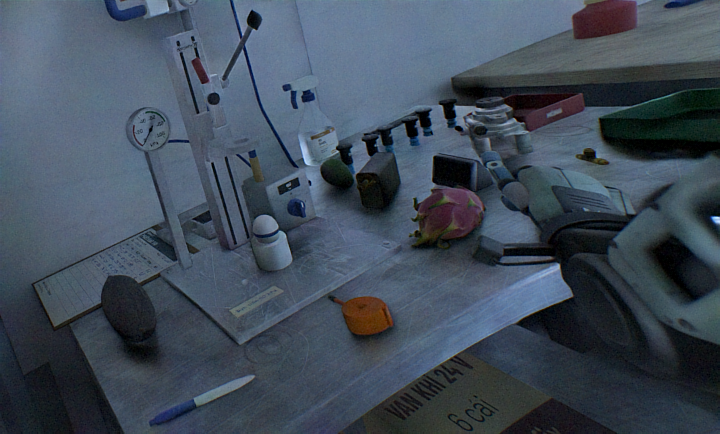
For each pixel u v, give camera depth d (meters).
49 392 0.934
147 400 0.627
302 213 0.894
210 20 1.197
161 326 0.771
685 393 1.529
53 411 0.882
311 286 0.735
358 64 1.382
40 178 1.067
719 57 1.148
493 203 0.839
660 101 1.011
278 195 0.902
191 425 0.568
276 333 0.675
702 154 0.884
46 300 0.964
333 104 1.359
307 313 0.697
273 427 0.535
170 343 0.723
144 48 1.137
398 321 0.632
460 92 1.540
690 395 1.526
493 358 1.373
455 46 1.517
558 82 1.298
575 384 1.301
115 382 0.677
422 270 0.716
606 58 1.297
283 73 1.289
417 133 1.167
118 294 0.763
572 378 1.314
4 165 1.037
